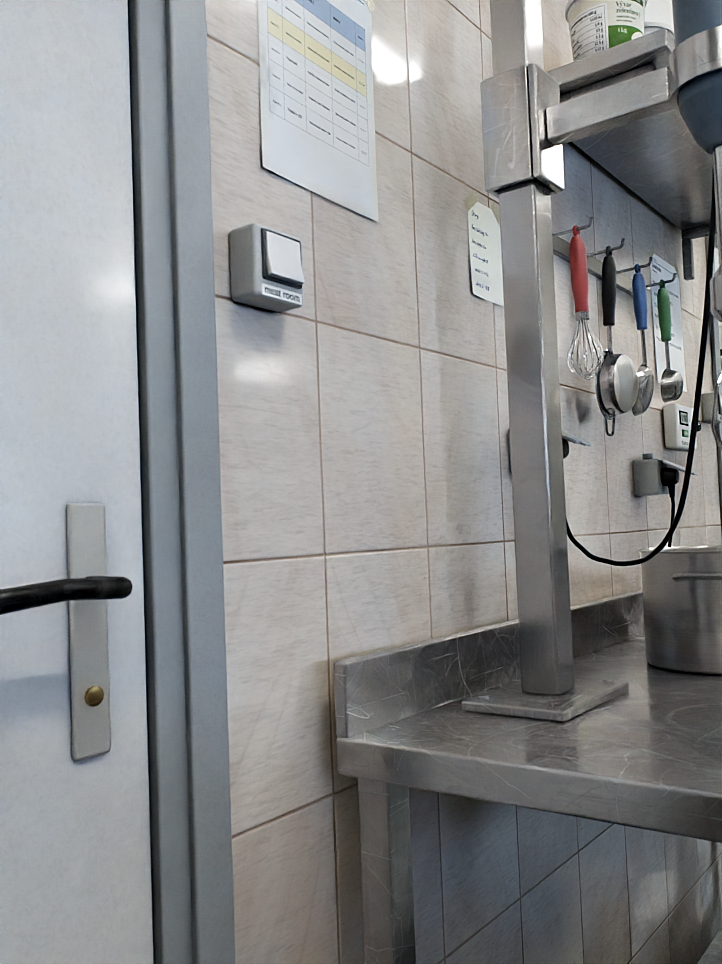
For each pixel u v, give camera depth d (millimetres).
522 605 1059
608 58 1329
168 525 791
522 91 1054
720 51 901
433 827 1115
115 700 744
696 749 817
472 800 1196
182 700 792
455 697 1085
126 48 794
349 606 1003
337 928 954
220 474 837
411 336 1141
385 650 988
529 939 1304
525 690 1056
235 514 865
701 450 2175
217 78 881
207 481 822
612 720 947
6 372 681
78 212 743
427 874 1098
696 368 2179
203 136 844
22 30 710
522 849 1303
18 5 708
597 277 1674
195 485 809
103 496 746
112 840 733
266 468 905
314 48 1010
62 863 695
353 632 1006
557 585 1044
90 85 760
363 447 1042
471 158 1301
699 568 1198
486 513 1274
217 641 820
